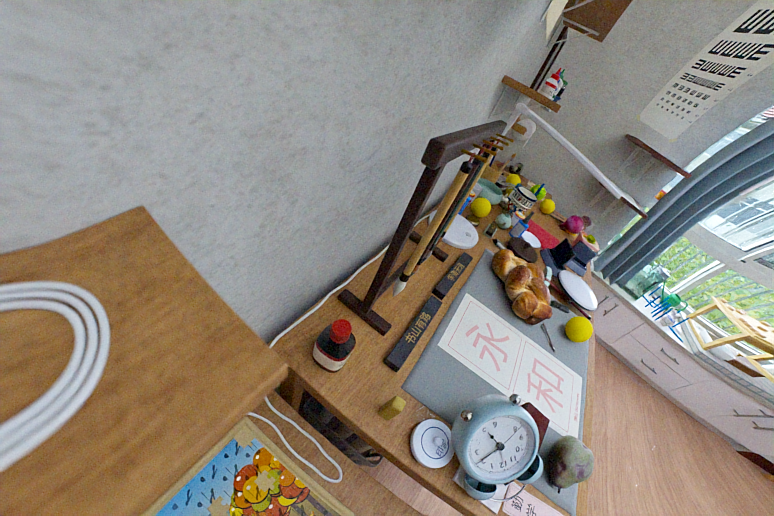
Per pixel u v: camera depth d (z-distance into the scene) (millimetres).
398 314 507
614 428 1327
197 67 119
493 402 329
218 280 248
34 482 61
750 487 1347
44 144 88
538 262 808
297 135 219
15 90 78
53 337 82
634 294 1543
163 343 98
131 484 66
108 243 116
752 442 1436
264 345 113
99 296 98
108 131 103
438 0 232
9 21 72
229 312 117
